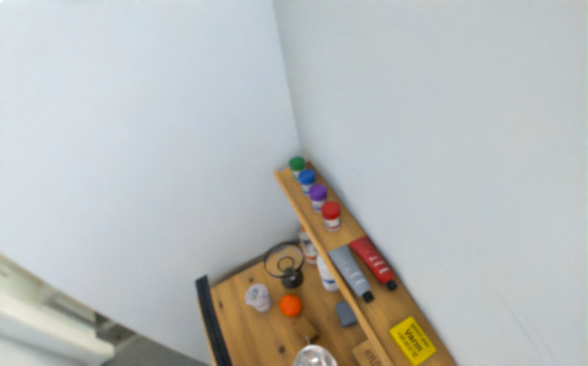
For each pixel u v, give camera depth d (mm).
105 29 178
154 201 521
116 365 1568
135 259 613
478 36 107
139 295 723
